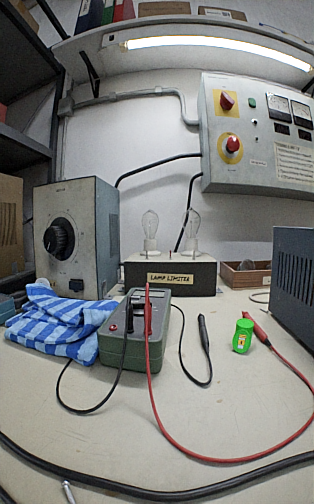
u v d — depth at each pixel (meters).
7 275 0.505
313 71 0.367
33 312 0.283
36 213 0.424
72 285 0.410
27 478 0.065
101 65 0.570
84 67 0.574
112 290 0.506
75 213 0.409
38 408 0.132
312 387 0.124
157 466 0.097
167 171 0.666
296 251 0.232
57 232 0.373
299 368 0.163
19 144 0.485
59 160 0.715
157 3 0.409
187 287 0.450
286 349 0.205
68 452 0.099
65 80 0.682
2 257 0.483
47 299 0.326
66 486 0.069
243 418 0.127
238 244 0.655
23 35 0.382
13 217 0.535
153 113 0.653
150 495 0.071
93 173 0.701
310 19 0.455
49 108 0.703
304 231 0.210
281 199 0.616
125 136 0.674
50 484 0.069
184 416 0.143
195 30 0.398
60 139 0.707
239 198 0.640
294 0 0.453
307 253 0.204
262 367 0.187
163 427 0.129
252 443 0.100
